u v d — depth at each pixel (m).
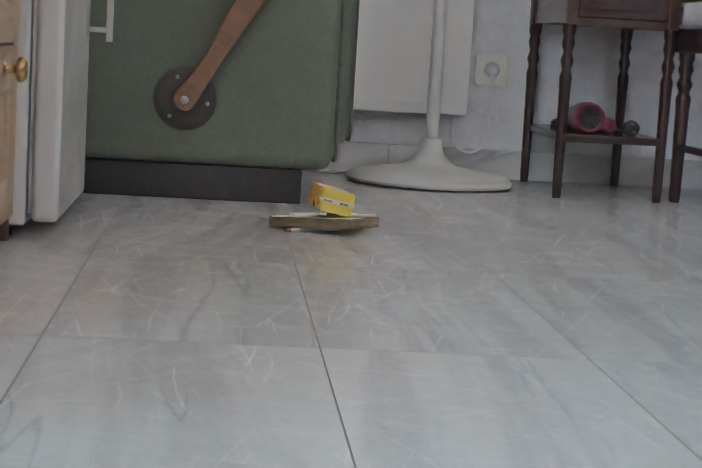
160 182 3.005
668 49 3.462
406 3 3.760
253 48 2.965
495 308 1.957
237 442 1.242
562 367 1.616
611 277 2.294
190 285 1.991
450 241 2.601
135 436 1.241
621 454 1.278
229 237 2.480
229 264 2.192
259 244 2.419
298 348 1.630
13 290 1.876
